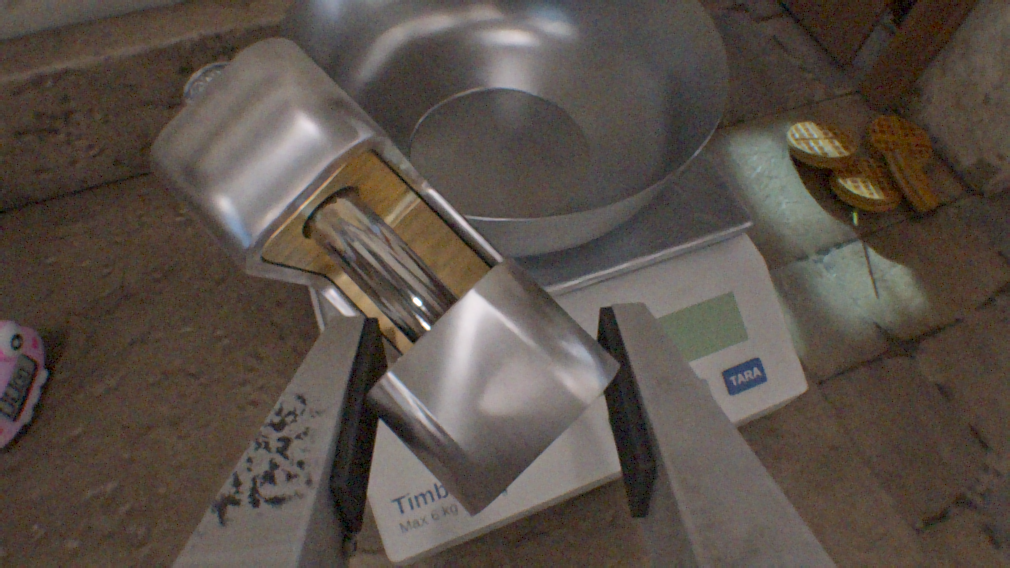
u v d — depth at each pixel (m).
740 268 0.345
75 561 0.315
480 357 0.077
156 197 0.444
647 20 0.338
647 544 0.079
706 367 0.333
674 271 0.341
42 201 0.437
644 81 0.349
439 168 0.344
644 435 0.077
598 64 0.368
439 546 0.300
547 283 0.312
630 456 0.079
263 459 0.071
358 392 0.084
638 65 0.352
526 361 0.076
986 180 1.514
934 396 1.247
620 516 0.341
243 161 0.081
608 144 0.350
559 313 0.081
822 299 1.358
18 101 0.366
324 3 0.311
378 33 0.350
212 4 0.394
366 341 0.092
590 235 0.268
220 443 0.352
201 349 0.383
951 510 1.127
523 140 0.359
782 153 1.591
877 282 1.390
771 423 0.374
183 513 0.331
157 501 0.333
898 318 1.341
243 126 0.082
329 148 0.081
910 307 1.358
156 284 0.406
